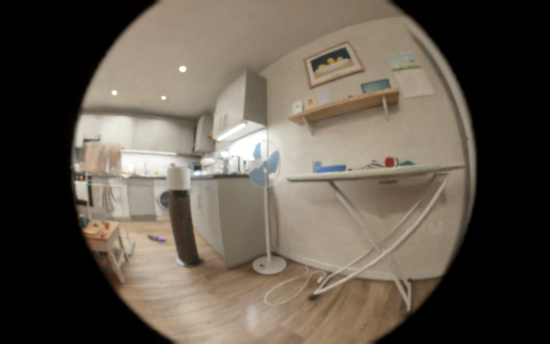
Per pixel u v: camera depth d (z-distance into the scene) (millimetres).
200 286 665
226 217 1069
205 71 1487
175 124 2497
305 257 1086
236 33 946
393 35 447
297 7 628
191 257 951
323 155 1050
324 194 1027
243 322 397
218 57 1276
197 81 1663
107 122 1161
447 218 298
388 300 326
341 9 542
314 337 261
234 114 1417
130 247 731
